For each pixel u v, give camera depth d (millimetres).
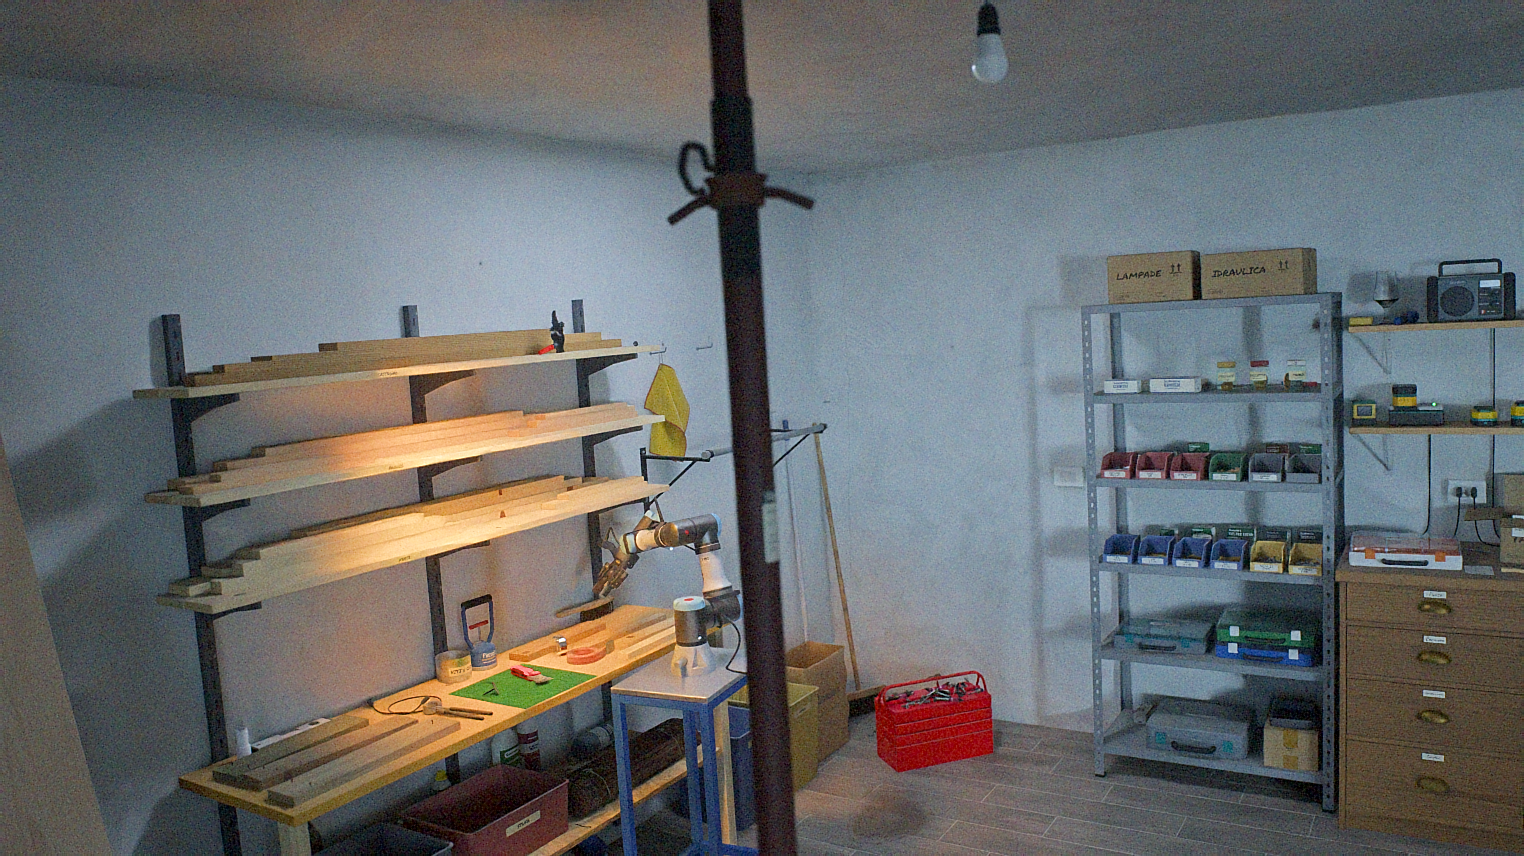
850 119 3638
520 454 3599
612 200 3985
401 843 2922
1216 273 3903
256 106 2802
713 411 4511
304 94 2806
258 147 2809
